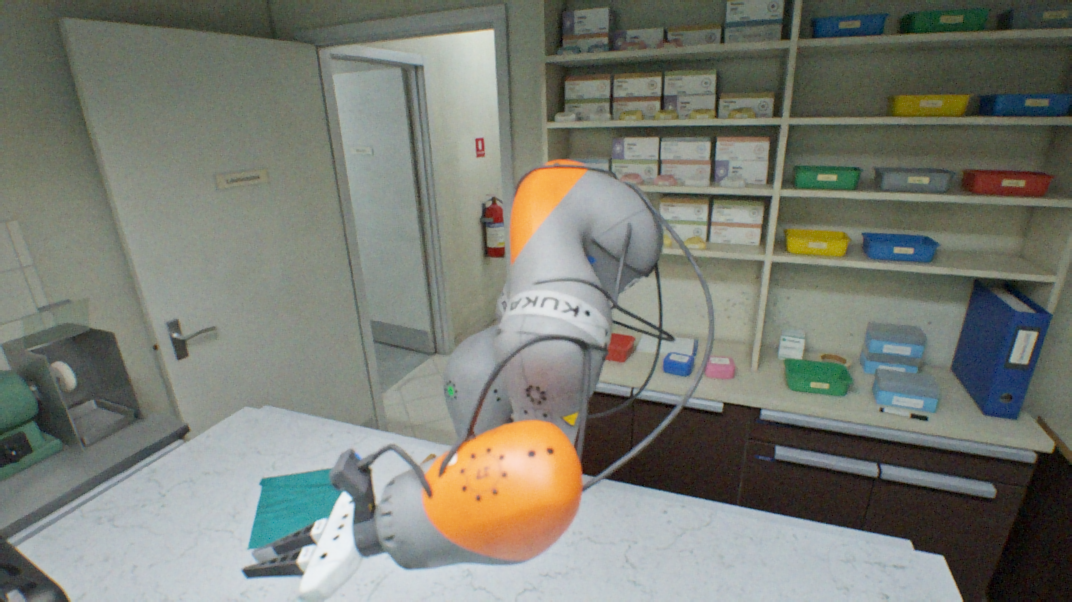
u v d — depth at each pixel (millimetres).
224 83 1813
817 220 1651
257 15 2106
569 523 478
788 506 1615
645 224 685
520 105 1892
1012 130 1384
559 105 1745
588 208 663
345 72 3608
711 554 1012
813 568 969
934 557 978
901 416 1397
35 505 1140
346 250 2435
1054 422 1502
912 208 1539
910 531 1492
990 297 1419
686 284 1886
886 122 1314
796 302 1761
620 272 670
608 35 1610
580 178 678
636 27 1658
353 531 505
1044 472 1512
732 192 1515
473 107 3842
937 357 1649
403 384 3480
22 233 1464
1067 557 1357
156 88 1618
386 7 1957
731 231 1669
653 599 920
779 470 1585
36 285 1505
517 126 1923
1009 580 1616
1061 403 1555
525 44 1810
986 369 1397
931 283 1586
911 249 1417
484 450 485
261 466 1311
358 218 3796
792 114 1577
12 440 1233
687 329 1942
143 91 1586
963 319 1585
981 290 1478
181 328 1794
